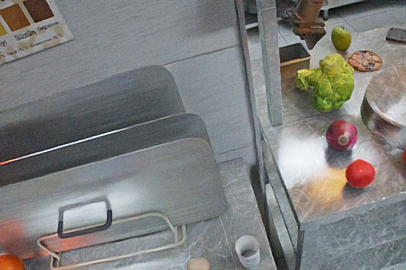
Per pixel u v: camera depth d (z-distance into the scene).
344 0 2.554
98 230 0.588
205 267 0.634
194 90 0.664
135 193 0.579
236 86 0.672
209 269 0.643
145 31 0.553
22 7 0.482
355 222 0.945
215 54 0.609
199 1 0.528
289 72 0.940
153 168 0.531
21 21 0.498
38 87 0.599
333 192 0.673
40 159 0.567
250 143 0.809
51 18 0.504
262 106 0.900
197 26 0.561
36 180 0.516
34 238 0.659
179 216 0.672
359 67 0.900
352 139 0.686
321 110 0.796
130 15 0.528
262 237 0.665
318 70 0.773
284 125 0.835
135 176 0.540
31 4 0.482
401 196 0.642
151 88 0.557
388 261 1.128
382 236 0.894
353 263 1.157
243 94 0.690
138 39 0.562
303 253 0.831
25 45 0.530
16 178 0.590
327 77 0.749
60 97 0.544
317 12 0.780
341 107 0.831
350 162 0.712
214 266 0.645
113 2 0.507
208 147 0.521
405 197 0.650
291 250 1.255
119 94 0.555
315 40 0.865
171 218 0.673
